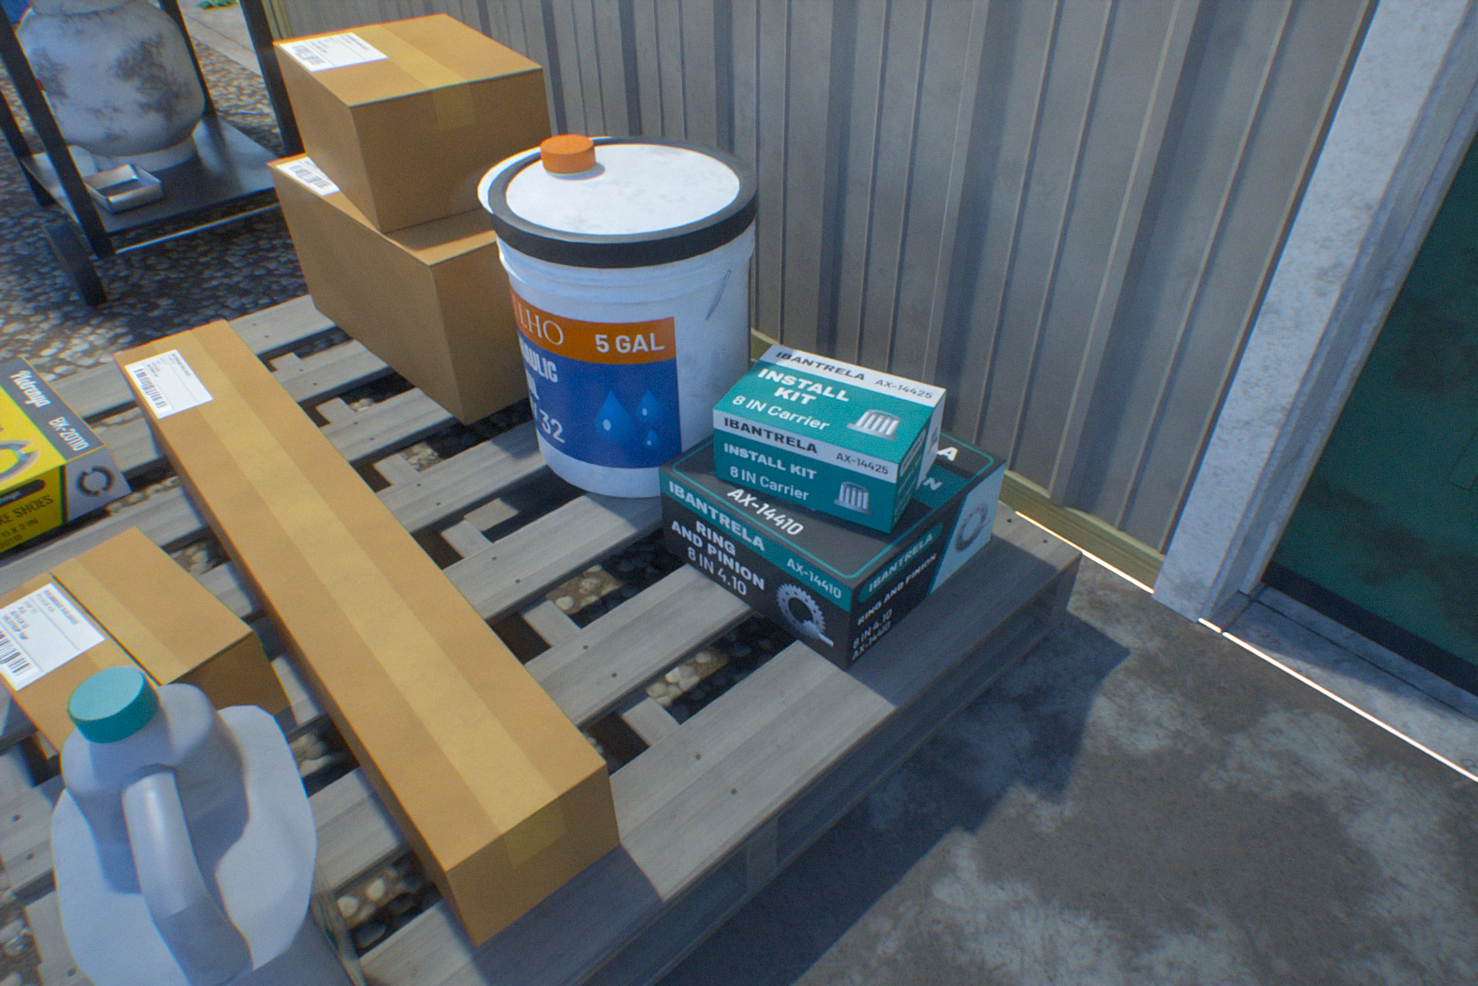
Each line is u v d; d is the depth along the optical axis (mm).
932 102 1162
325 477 1030
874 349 1432
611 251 961
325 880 753
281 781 651
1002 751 1039
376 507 991
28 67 1589
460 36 1334
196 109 2031
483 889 725
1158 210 1010
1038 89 1051
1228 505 1071
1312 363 944
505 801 726
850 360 1483
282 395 1151
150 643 864
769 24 1304
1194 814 979
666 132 1576
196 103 2030
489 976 744
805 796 981
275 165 1398
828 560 925
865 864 940
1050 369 1206
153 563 944
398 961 753
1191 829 966
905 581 982
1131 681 1110
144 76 1907
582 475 1178
